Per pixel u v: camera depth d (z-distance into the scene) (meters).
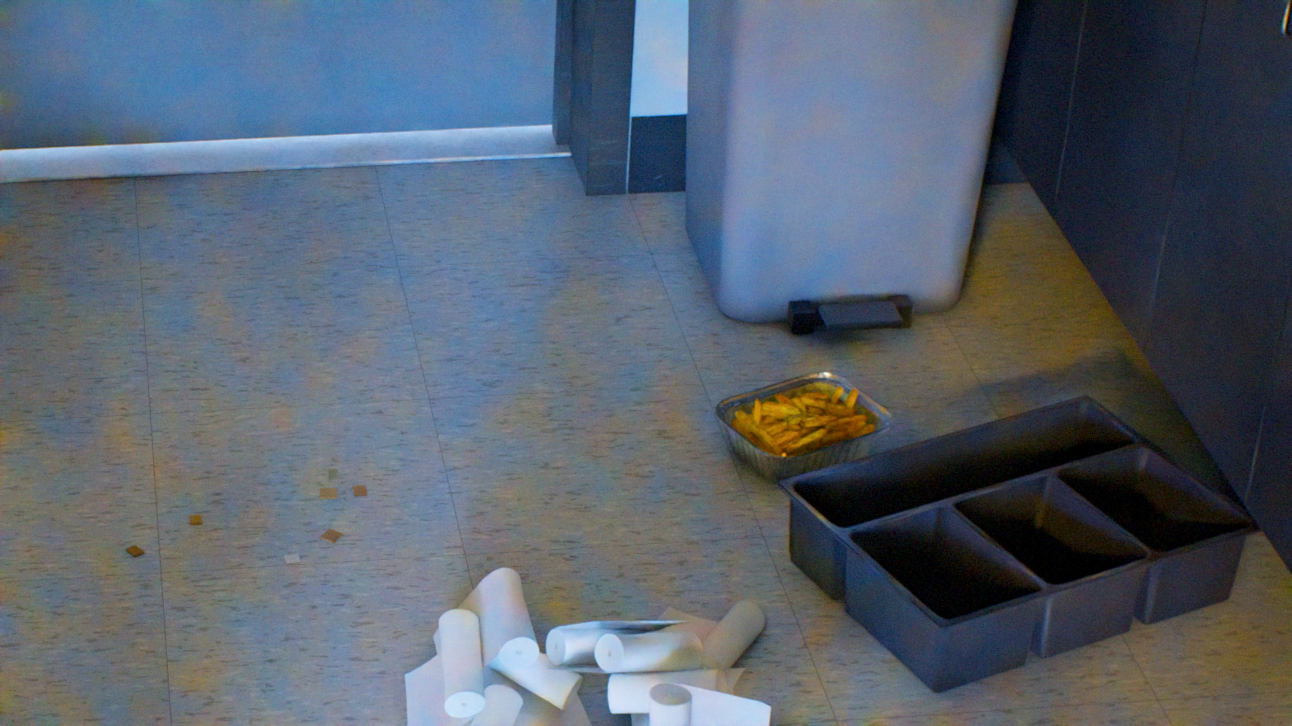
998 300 3.193
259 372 3.057
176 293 3.209
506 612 2.487
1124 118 2.900
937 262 3.121
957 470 2.795
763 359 3.080
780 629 2.649
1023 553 2.751
